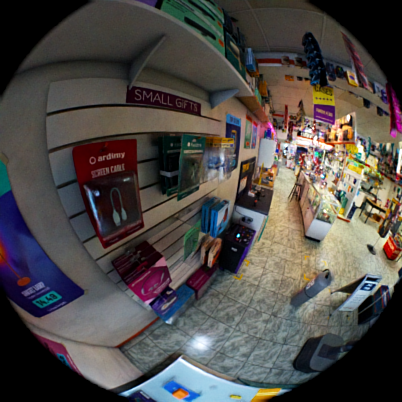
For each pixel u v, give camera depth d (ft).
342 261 3.423
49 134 0.424
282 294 3.329
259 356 1.099
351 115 2.413
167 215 1.937
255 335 1.985
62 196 0.663
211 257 3.071
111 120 0.878
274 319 2.390
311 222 5.784
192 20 0.377
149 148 1.354
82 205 0.856
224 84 1.500
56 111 0.410
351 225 5.941
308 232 5.964
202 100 1.796
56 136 0.490
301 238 6.263
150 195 1.565
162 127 1.399
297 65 1.753
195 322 2.747
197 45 0.596
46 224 0.541
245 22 0.988
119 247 1.312
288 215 8.857
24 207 0.313
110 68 0.614
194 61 0.887
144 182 1.437
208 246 3.278
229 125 2.941
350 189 6.608
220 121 2.552
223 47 0.832
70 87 0.395
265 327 2.188
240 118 3.460
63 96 0.386
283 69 2.366
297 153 27.585
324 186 6.693
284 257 5.202
